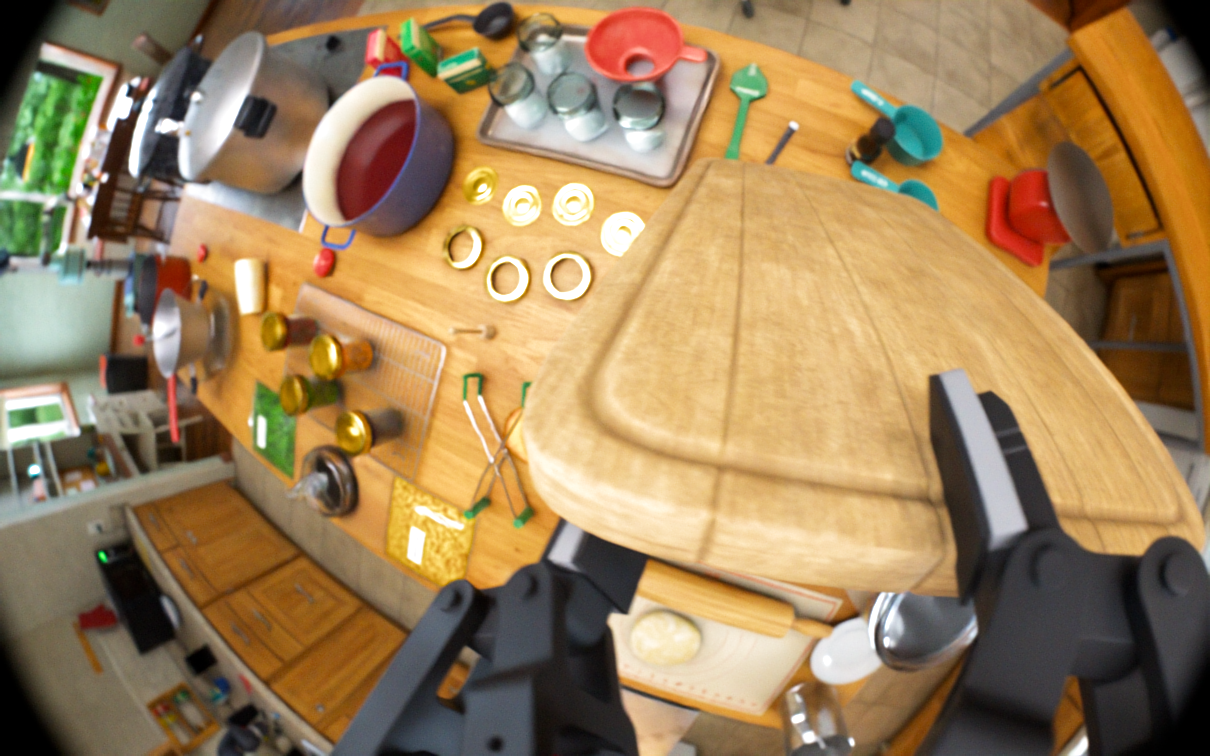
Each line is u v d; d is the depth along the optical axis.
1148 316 0.712
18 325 1.288
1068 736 0.456
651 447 0.075
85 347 2.299
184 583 1.185
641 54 0.531
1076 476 0.057
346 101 0.540
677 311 0.111
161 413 2.173
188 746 0.745
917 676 1.349
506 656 0.058
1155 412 0.624
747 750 1.545
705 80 0.534
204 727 0.898
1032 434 0.070
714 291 0.122
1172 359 0.570
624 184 0.576
